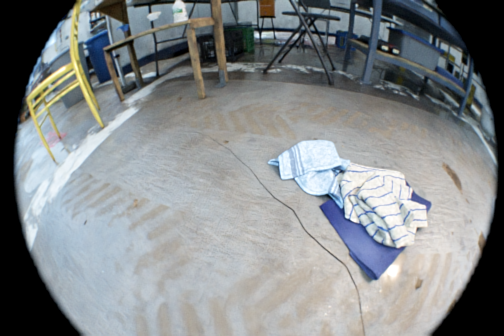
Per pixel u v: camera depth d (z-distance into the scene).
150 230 0.392
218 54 0.954
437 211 0.378
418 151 0.578
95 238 0.358
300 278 0.314
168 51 1.628
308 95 0.916
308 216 0.416
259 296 0.294
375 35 0.884
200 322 0.254
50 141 0.795
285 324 0.251
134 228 0.393
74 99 1.282
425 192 0.434
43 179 0.513
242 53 1.713
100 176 0.527
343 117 0.749
